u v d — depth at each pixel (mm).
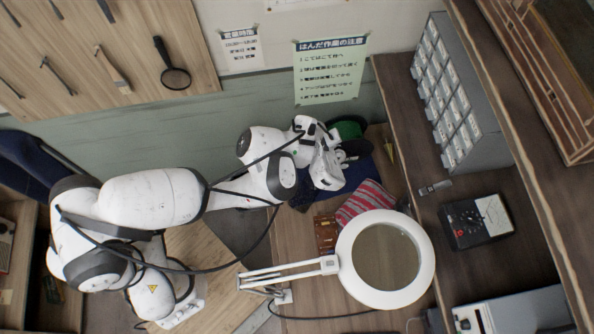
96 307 1773
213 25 850
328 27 907
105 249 555
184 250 1273
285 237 1129
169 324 1158
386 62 940
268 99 1148
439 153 822
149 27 807
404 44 998
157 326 1165
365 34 942
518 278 696
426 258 656
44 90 930
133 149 1300
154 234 899
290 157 806
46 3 699
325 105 1221
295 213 1161
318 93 1150
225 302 1193
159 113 1130
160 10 770
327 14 868
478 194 776
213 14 821
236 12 825
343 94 1173
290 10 838
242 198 847
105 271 566
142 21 788
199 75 980
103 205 570
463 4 556
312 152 873
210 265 1247
